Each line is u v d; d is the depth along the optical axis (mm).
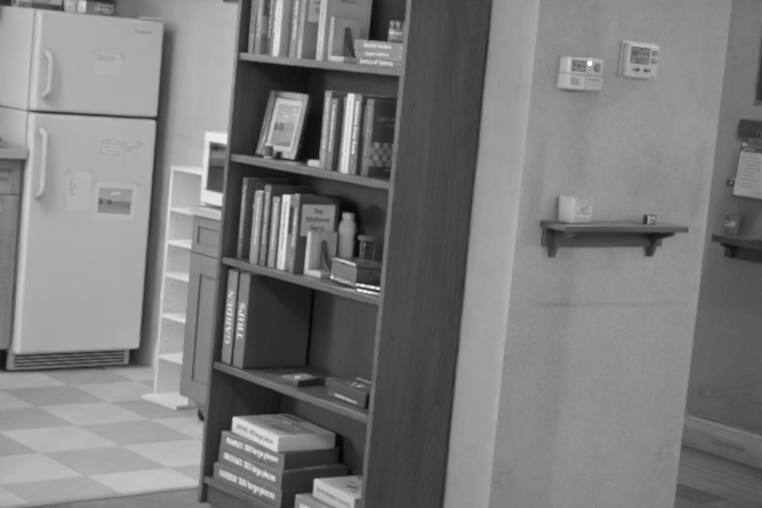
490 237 4516
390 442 4494
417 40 4347
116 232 6846
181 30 6906
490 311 4517
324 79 5038
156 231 7059
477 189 4555
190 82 6855
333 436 4925
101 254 6816
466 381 4591
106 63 6700
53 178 6626
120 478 5275
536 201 4471
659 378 4904
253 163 4868
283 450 4828
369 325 4875
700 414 6485
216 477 5031
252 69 4963
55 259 6685
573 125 4518
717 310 6419
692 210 4886
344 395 4623
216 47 6708
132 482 5241
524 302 4499
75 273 6752
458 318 4616
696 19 4773
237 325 4962
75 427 5896
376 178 4496
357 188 4917
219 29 6691
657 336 4870
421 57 4364
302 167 4685
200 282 6039
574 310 4629
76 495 5035
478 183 4552
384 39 4819
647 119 4704
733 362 6361
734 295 6356
